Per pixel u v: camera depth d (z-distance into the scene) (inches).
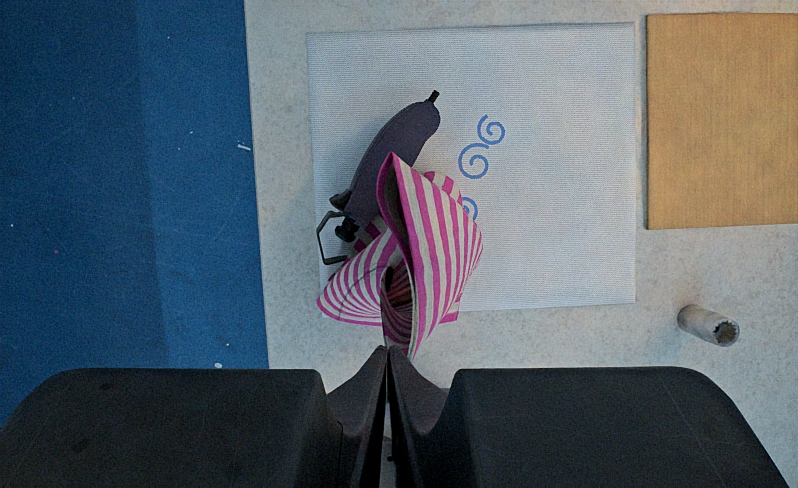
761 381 16.89
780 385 16.91
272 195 16.02
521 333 16.59
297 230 16.14
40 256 48.26
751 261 16.47
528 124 15.89
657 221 16.13
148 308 48.92
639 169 16.11
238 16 46.34
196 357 49.48
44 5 45.94
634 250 16.34
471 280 16.36
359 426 2.46
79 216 47.94
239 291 48.89
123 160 47.48
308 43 15.55
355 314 15.24
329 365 16.60
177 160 47.56
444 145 15.92
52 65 46.50
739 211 16.14
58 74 46.59
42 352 49.20
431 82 15.72
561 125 15.91
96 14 46.11
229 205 48.05
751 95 15.77
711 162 15.97
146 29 46.32
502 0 15.53
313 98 15.72
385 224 16.02
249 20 15.48
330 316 15.99
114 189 47.73
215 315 49.09
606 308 16.55
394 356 4.68
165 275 48.62
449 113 15.82
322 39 15.54
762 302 16.61
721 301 16.59
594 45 15.68
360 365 16.61
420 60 15.65
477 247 11.82
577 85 15.79
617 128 15.95
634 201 16.18
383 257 11.59
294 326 16.45
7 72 46.48
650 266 16.43
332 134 15.83
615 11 15.61
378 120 15.81
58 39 46.27
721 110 15.81
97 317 48.94
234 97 47.06
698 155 15.94
